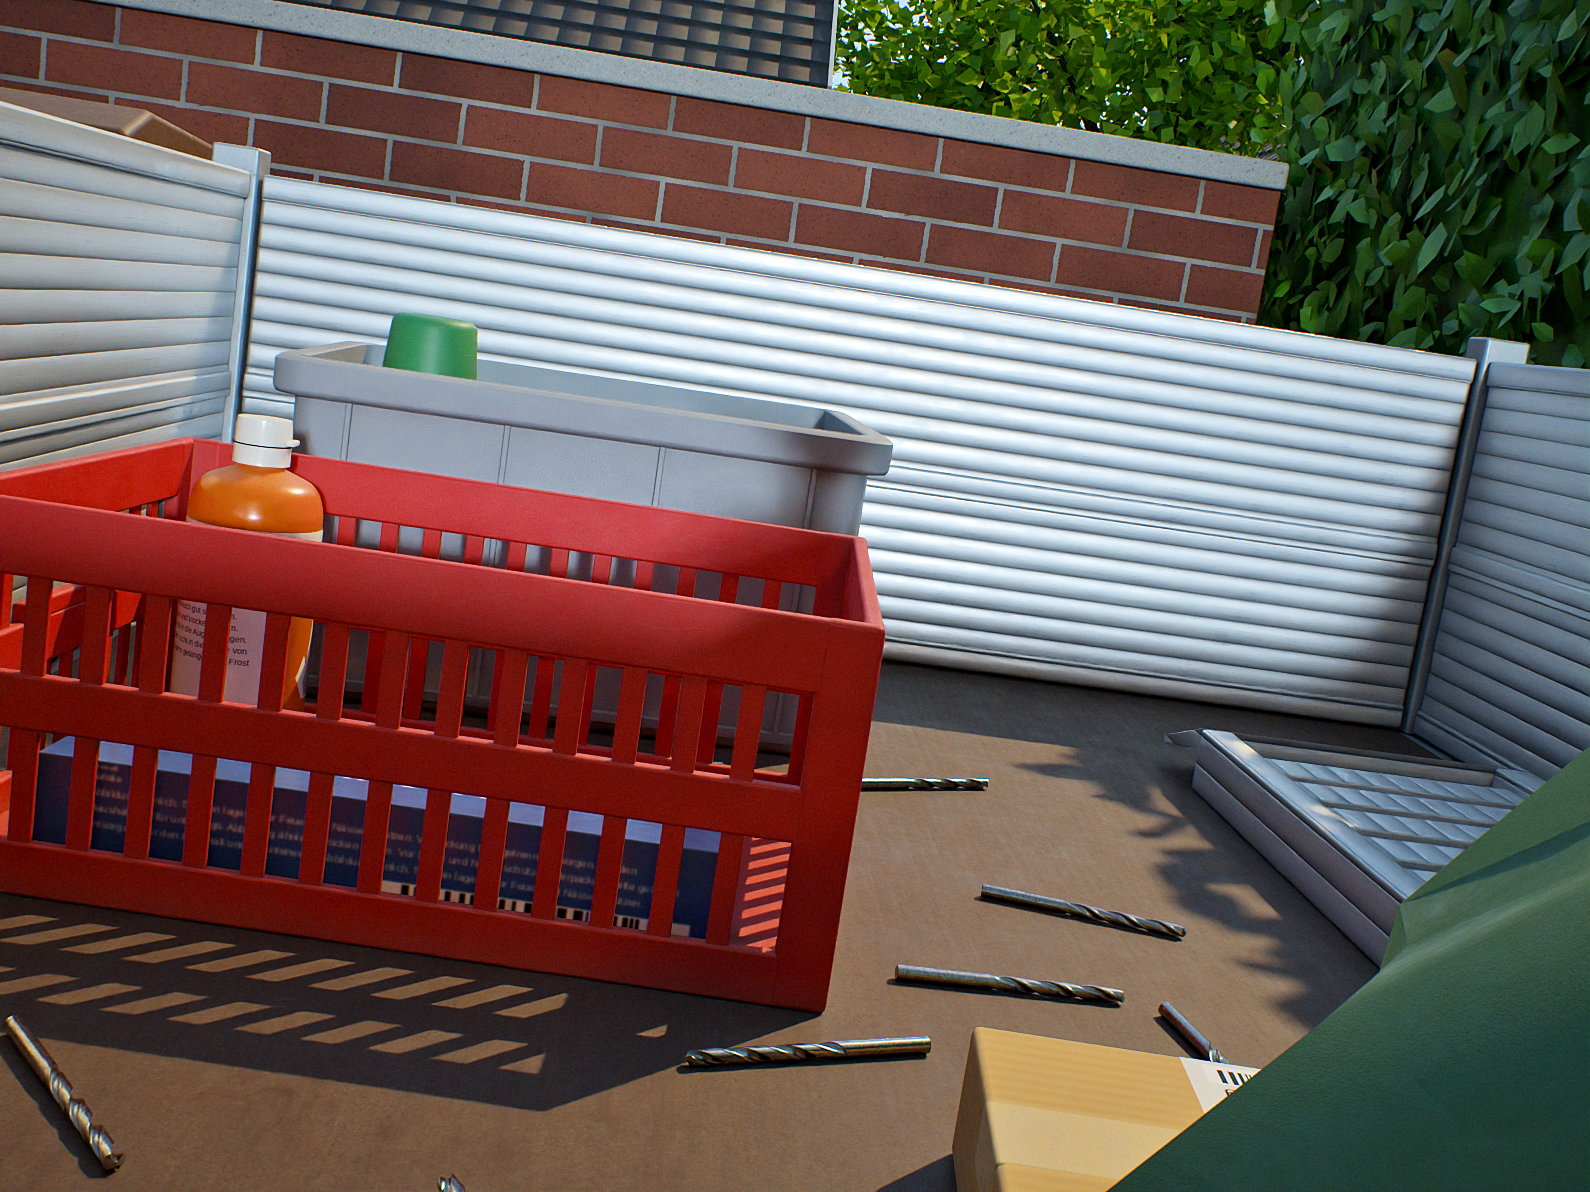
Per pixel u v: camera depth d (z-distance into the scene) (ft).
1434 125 9.296
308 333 4.857
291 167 10.460
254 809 2.423
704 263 4.872
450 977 2.391
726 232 10.658
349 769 2.407
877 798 3.622
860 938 2.782
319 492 3.312
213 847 2.513
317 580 2.366
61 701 2.398
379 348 4.482
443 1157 1.908
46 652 2.398
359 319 4.858
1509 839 0.721
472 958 2.447
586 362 4.910
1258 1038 2.611
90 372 3.713
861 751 2.390
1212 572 5.107
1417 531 5.118
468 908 2.441
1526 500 4.705
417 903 2.437
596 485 3.713
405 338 4.196
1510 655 4.676
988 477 5.025
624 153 10.548
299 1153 1.871
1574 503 4.453
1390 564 5.131
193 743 2.405
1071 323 4.962
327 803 2.420
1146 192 10.749
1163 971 2.840
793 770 3.380
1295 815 3.460
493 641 2.375
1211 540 5.091
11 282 3.220
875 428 4.984
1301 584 5.127
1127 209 10.761
